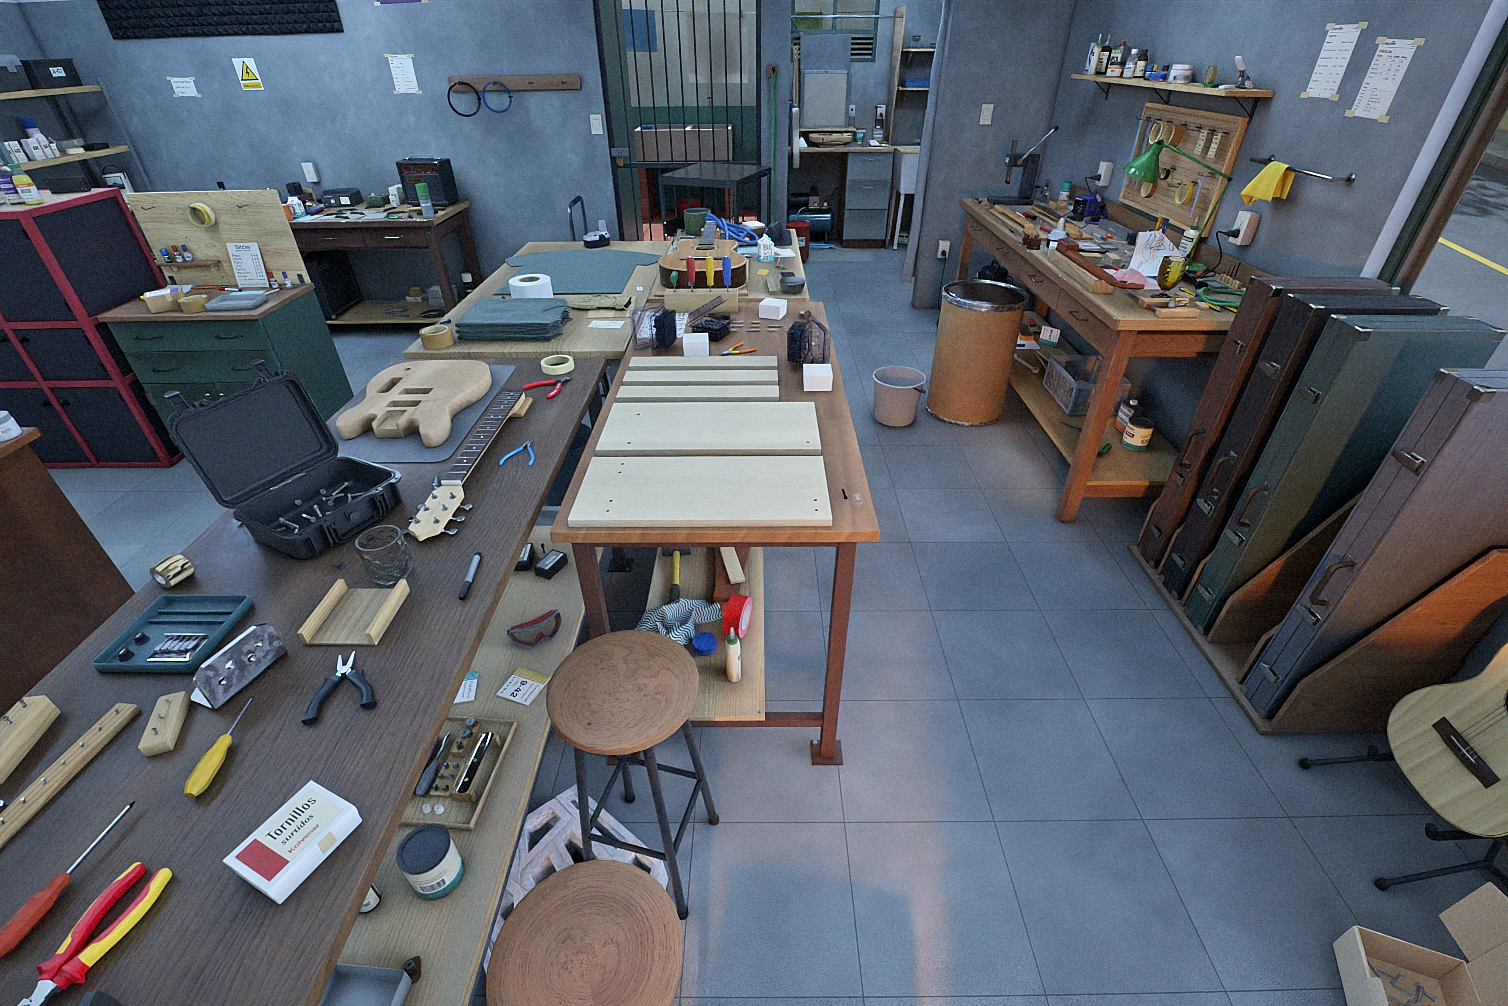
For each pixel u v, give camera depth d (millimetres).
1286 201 2403
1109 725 1996
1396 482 1551
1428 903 1564
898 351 4402
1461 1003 1354
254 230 3026
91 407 3053
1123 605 2421
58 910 779
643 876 1110
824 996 1429
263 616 1192
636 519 1401
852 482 1547
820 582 2533
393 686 1062
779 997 1428
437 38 4100
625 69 5067
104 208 2895
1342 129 2158
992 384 3420
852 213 6358
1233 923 1538
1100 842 1702
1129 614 2382
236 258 3084
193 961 737
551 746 1947
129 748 965
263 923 771
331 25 4038
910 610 2406
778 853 1687
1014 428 3527
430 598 1230
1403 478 1533
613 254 3196
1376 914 1547
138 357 2942
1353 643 1792
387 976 1287
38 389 2999
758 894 1605
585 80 4236
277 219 2999
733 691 1877
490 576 1281
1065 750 1927
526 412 1846
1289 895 1587
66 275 2733
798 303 2599
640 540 1408
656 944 1023
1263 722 1974
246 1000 707
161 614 1190
